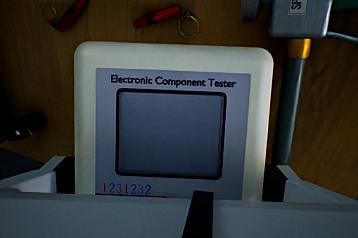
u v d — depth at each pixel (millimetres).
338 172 376
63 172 108
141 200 73
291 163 392
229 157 102
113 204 70
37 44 429
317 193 98
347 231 64
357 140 347
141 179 103
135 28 355
